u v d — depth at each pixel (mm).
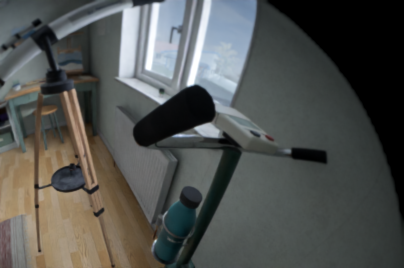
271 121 333
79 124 584
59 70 395
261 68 245
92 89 1536
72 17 241
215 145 274
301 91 174
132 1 208
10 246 1300
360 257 173
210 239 840
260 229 538
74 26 278
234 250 699
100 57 1213
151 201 1177
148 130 159
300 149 253
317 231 315
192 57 581
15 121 1519
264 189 470
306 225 350
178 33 508
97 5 214
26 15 650
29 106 1792
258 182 484
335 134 144
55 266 1253
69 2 666
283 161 359
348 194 177
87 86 1496
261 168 450
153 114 140
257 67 255
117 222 1448
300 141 272
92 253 1313
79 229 1400
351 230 195
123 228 1424
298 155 265
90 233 1388
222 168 319
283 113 278
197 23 378
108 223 1438
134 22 645
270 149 225
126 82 988
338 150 159
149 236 1405
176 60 662
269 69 222
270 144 215
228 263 756
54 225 1407
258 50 201
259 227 540
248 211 570
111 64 1096
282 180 389
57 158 1828
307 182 304
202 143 266
